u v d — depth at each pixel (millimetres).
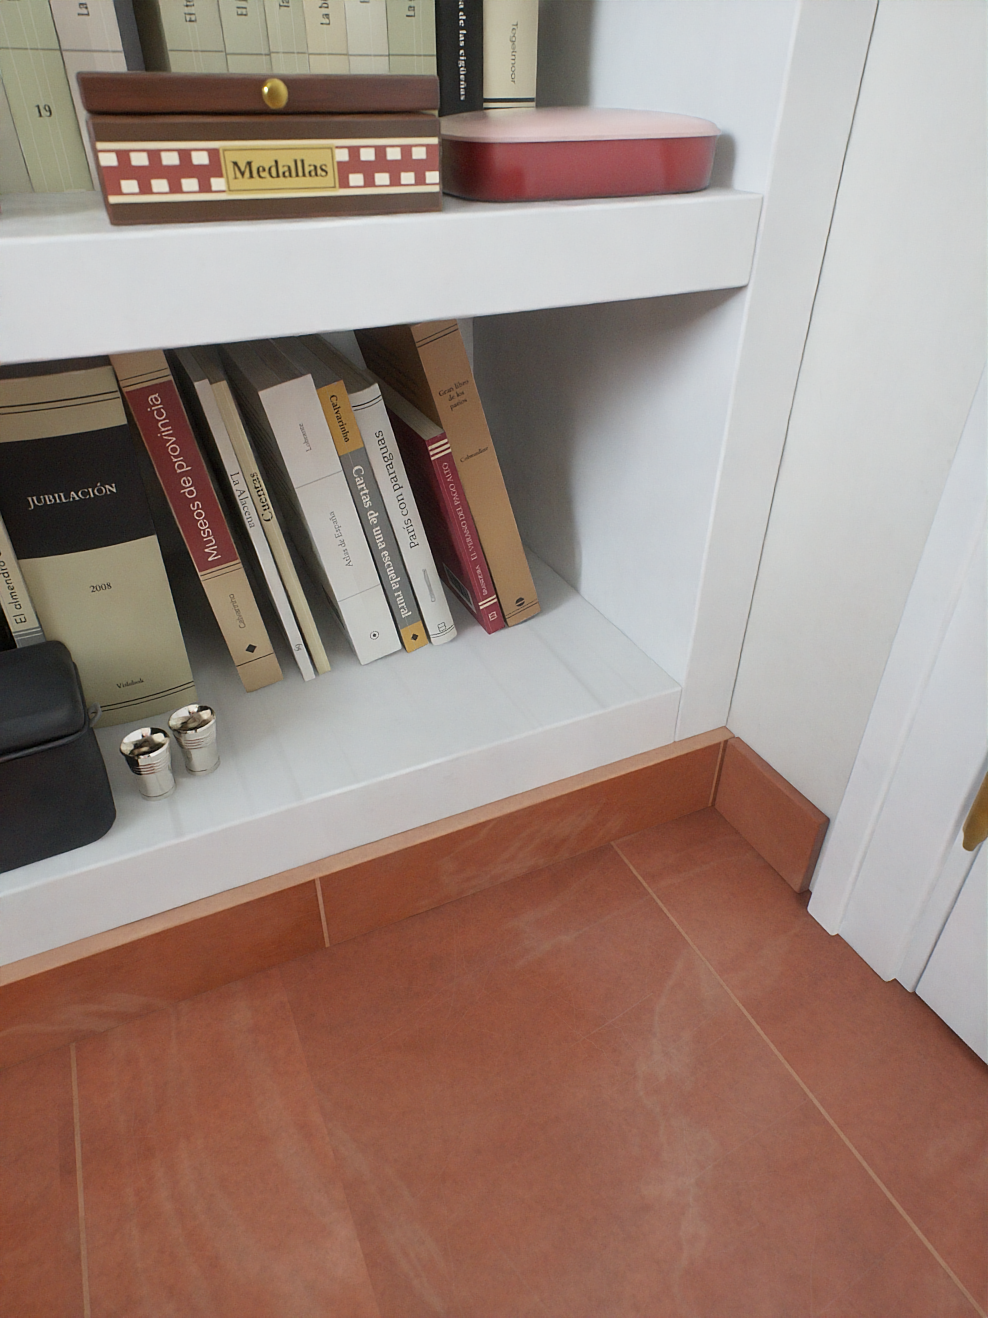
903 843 531
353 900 585
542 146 412
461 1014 558
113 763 566
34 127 432
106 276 347
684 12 479
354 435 562
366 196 382
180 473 527
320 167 370
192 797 540
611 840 680
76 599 541
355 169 375
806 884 636
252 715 609
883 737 517
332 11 460
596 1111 506
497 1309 427
